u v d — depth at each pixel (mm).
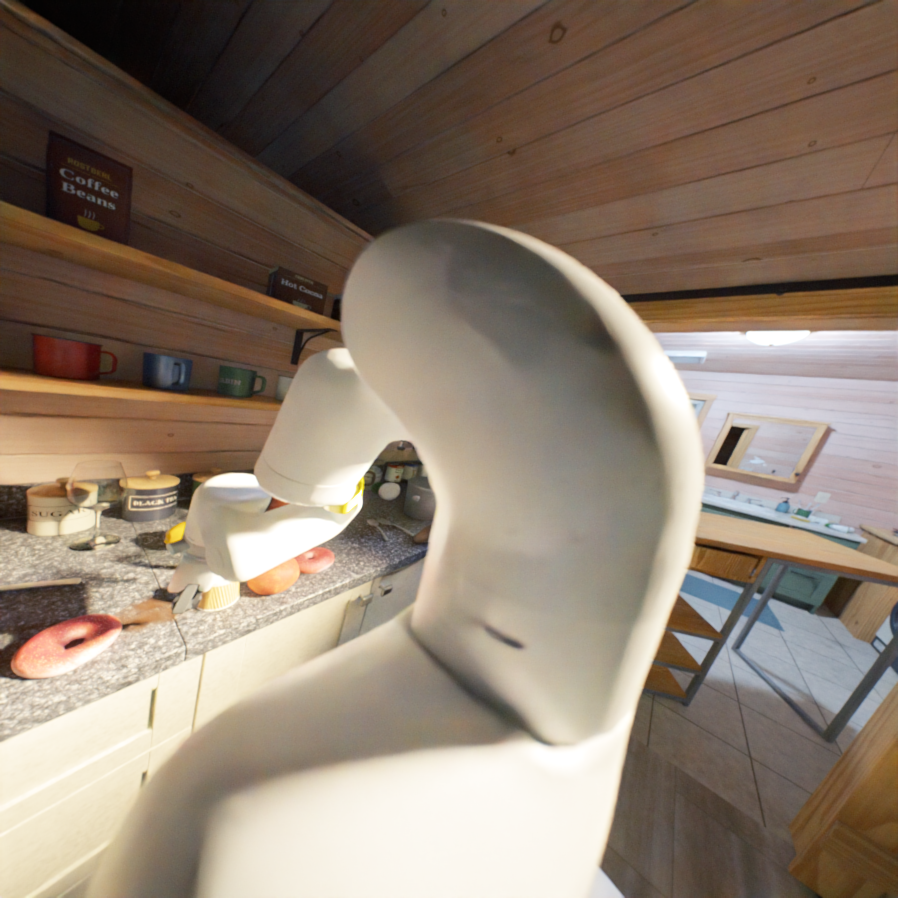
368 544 804
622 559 74
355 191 1305
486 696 86
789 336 1705
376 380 98
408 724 74
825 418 2574
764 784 1040
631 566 75
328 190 1358
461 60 808
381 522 950
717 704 1335
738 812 947
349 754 65
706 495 2875
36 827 387
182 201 695
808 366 2354
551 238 1143
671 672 1475
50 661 365
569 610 77
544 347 63
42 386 504
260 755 64
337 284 1015
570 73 742
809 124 668
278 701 79
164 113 633
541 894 61
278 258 868
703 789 994
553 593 78
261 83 1056
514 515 77
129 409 751
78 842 440
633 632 81
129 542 644
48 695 344
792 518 2448
